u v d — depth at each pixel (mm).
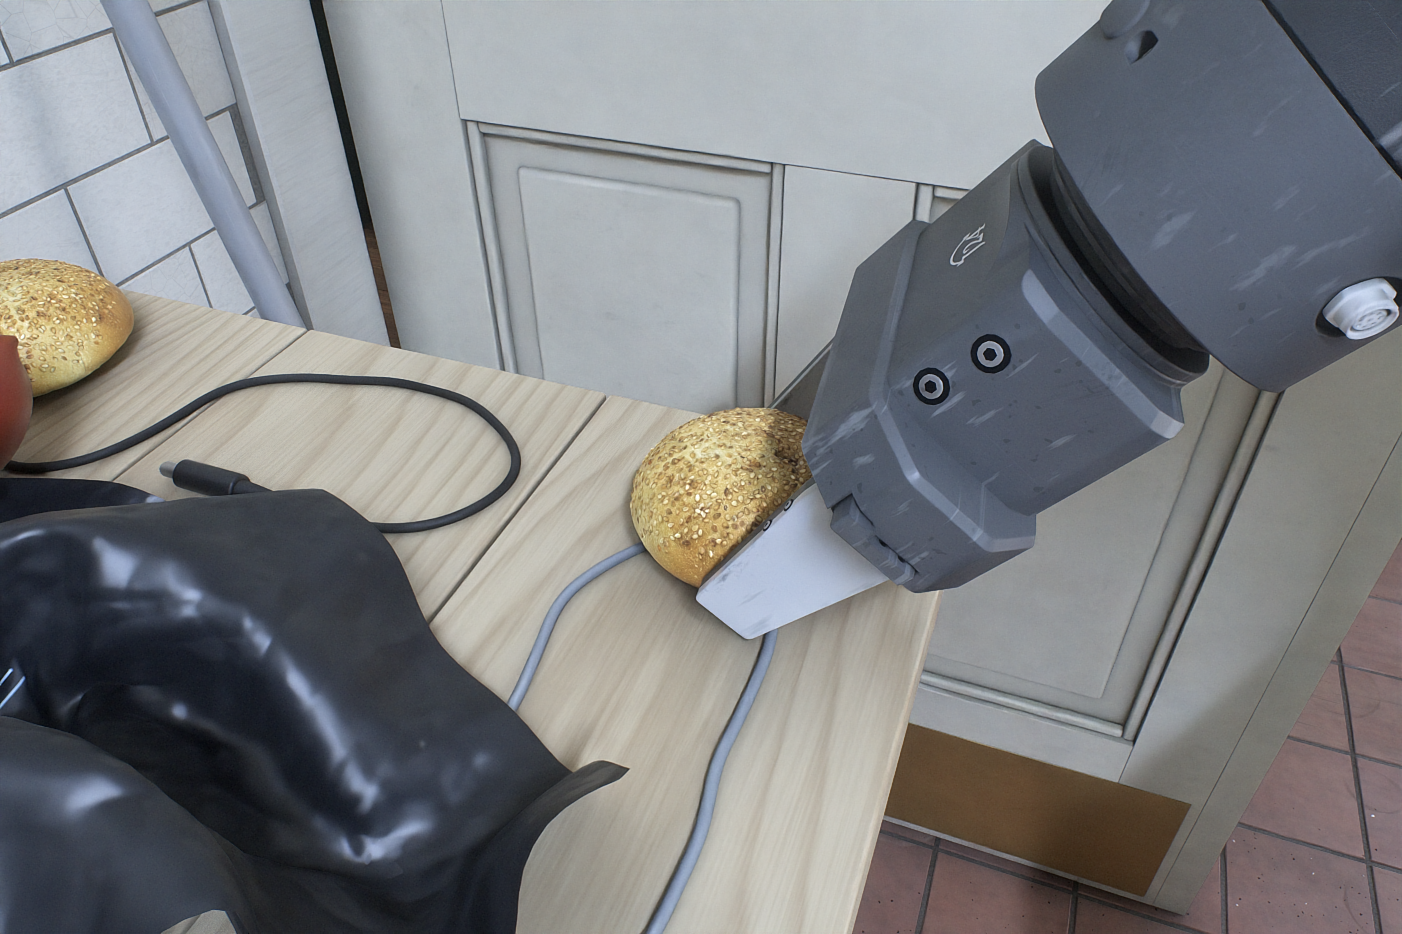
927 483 214
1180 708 942
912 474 213
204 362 406
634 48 751
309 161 834
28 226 633
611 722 268
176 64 593
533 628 294
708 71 741
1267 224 178
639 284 887
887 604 300
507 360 992
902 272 263
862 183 750
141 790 164
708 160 789
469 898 206
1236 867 1173
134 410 380
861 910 1135
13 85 606
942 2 658
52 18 619
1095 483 842
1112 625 924
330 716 237
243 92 760
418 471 351
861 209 762
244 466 353
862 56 696
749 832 242
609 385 969
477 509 332
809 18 693
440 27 798
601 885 232
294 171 820
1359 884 1156
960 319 214
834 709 271
